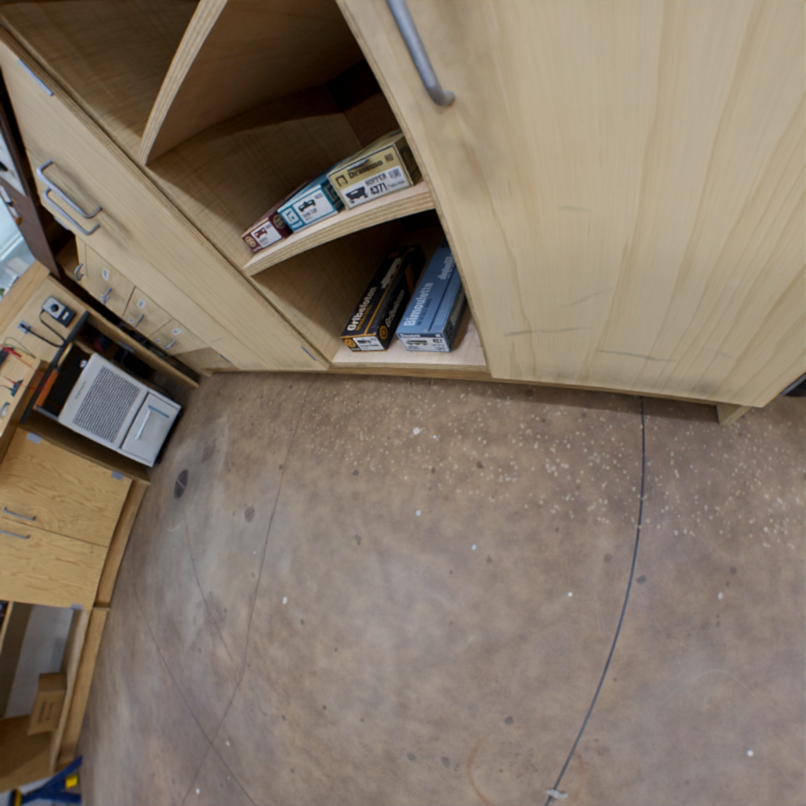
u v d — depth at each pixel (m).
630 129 0.089
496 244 0.223
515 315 0.295
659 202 0.118
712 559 0.216
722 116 0.052
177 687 0.467
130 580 0.828
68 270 0.596
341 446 0.635
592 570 0.307
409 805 0.196
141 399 1.012
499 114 0.119
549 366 0.349
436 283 0.509
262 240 0.356
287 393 0.842
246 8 0.081
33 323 0.557
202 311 0.556
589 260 0.194
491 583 0.366
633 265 0.174
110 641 0.711
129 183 0.226
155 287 0.509
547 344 0.314
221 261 0.377
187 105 0.165
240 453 0.813
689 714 0.132
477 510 0.435
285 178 0.422
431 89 0.099
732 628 0.156
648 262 0.163
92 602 0.743
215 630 0.524
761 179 0.061
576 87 0.083
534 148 0.132
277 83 0.264
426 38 0.084
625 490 0.335
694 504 0.265
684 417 0.324
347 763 0.267
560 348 0.310
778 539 0.164
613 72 0.066
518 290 0.262
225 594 0.569
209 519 0.737
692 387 0.244
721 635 0.161
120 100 0.148
